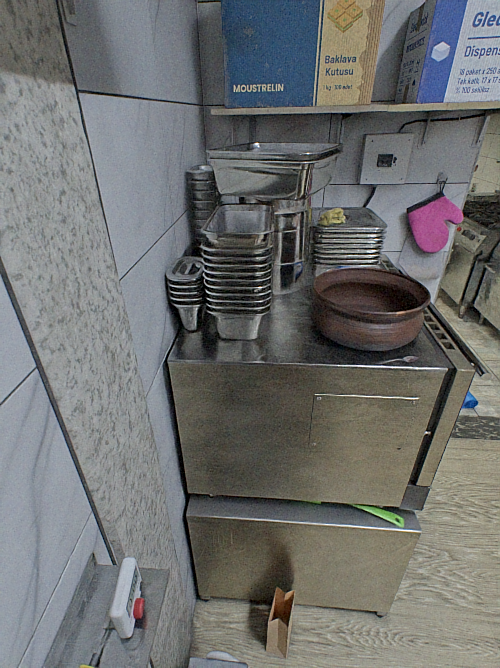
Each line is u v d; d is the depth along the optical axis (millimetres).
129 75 712
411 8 1269
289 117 1462
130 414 723
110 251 626
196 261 1057
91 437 570
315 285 1030
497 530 1790
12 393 414
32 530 455
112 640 536
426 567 1650
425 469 1068
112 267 633
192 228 1286
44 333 449
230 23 1092
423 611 1508
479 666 1362
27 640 455
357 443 1027
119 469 678
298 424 1013
